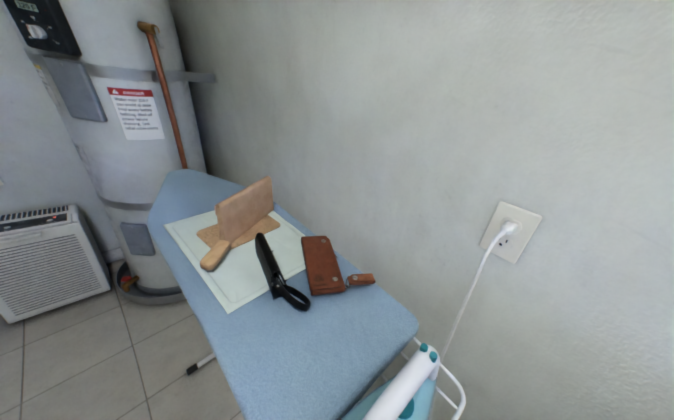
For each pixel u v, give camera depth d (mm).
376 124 696
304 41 809
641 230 417
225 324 565
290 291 611
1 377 1277
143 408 1190
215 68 1307
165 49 1164
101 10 996
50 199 1534
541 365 574
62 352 1361
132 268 1568
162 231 800
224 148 1538
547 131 454
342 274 717
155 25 1045
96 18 997
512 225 511
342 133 799
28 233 1321
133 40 1068
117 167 1232
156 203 921
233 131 1378
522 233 516
